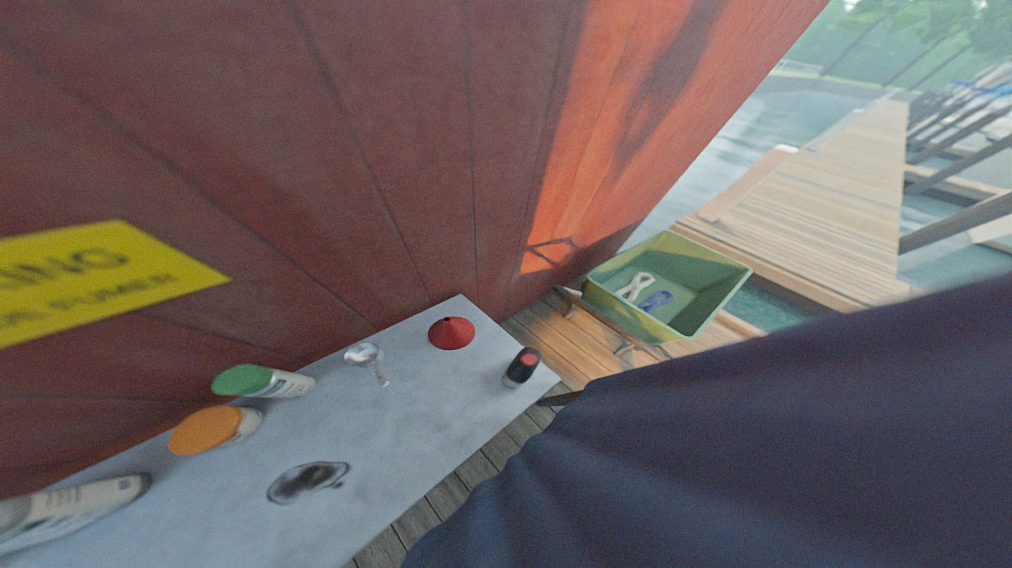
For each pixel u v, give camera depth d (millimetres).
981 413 95
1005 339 116
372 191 398
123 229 263
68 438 417
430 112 357
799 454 129
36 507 337
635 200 1299
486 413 594
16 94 179
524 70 392
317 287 484
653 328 1100
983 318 128
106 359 356
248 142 270
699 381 282
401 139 362
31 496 341
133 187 246
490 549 253
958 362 120
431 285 735
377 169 375
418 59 302
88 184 229
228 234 326
